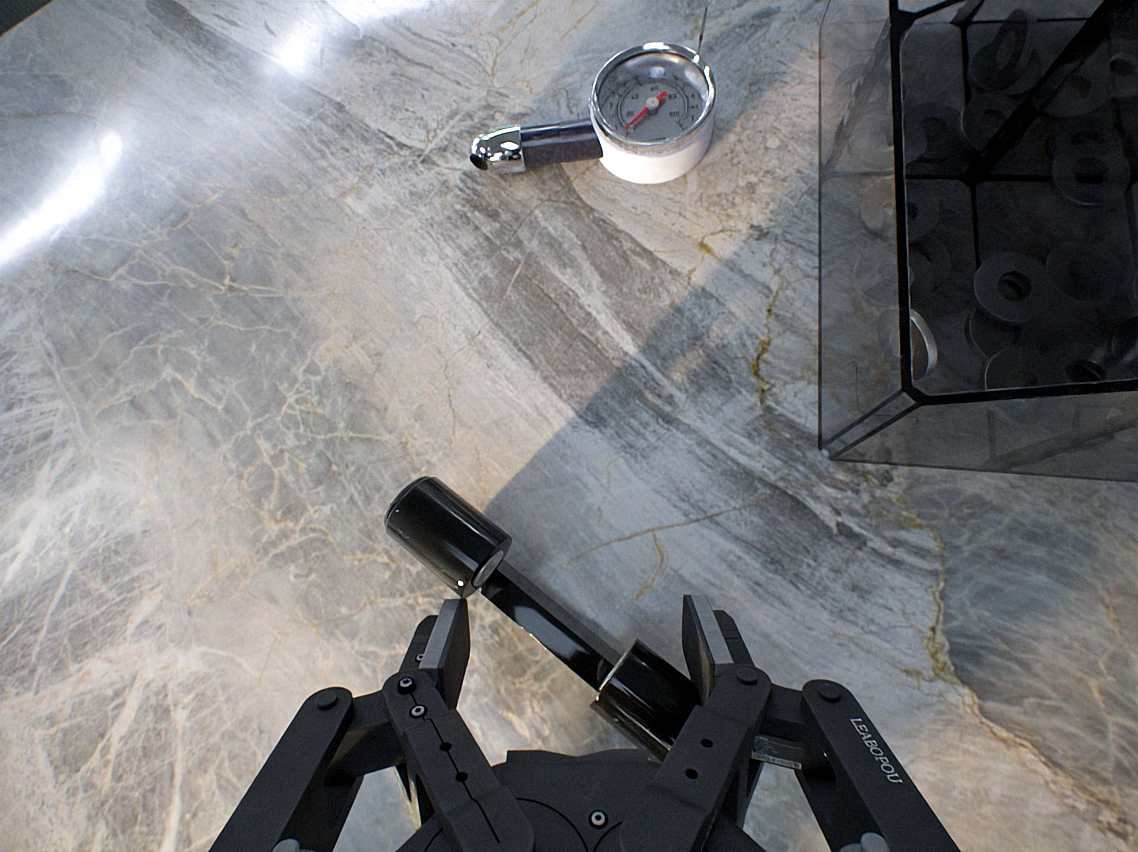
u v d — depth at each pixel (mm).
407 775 147
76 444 279
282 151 306
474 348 267
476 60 305
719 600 229
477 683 232
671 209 272
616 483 245
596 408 254
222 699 242
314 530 255
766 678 148
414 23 316
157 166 313
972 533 225
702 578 232
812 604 225
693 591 231
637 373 255
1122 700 206
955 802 205
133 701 247
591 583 236
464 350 267
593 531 241
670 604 231
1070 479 225
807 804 210
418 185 291
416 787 128
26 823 240
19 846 238
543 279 271
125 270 300
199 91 322
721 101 283
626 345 259
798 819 209
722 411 247
